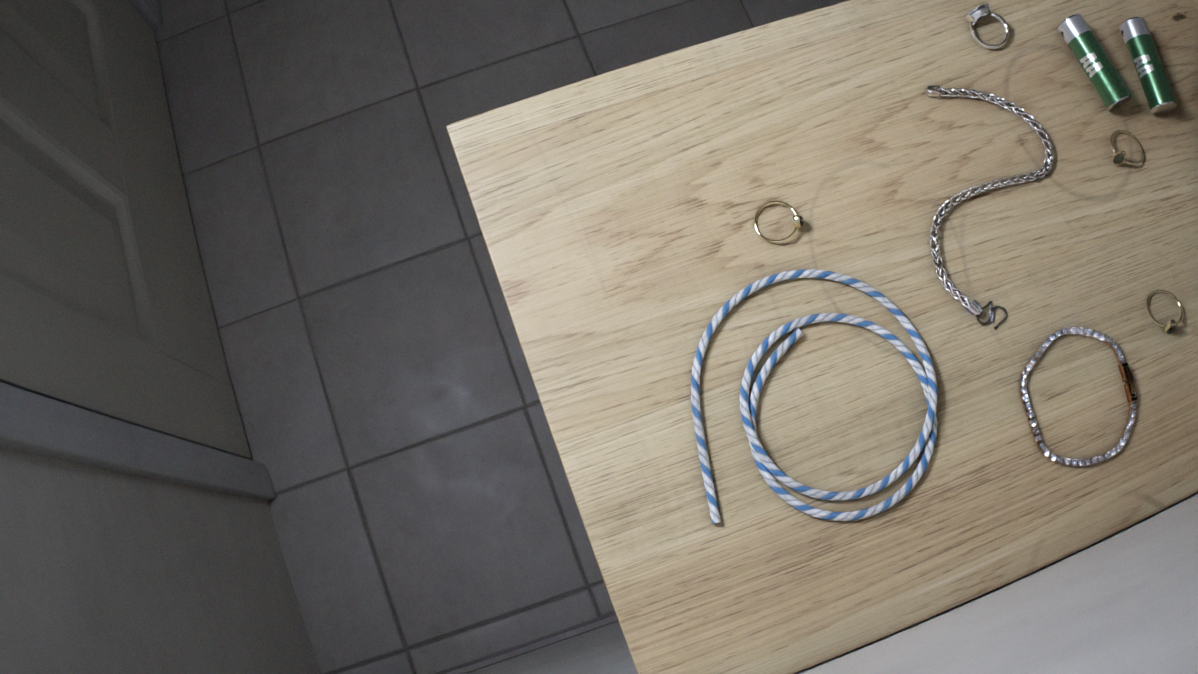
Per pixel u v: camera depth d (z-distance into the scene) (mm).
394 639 1238
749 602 397
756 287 422
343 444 1296
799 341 421
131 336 1015
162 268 1176
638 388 417
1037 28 455
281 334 1330
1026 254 429
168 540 925
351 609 1247
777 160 440
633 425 414
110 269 1016
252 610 1080
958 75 449
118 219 1103
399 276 1347
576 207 435
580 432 413
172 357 1116
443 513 1274
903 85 448
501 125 445
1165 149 441
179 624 878
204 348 1242
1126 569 324
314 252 1356
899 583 397
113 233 1055
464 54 1423
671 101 447
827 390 416
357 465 1291
